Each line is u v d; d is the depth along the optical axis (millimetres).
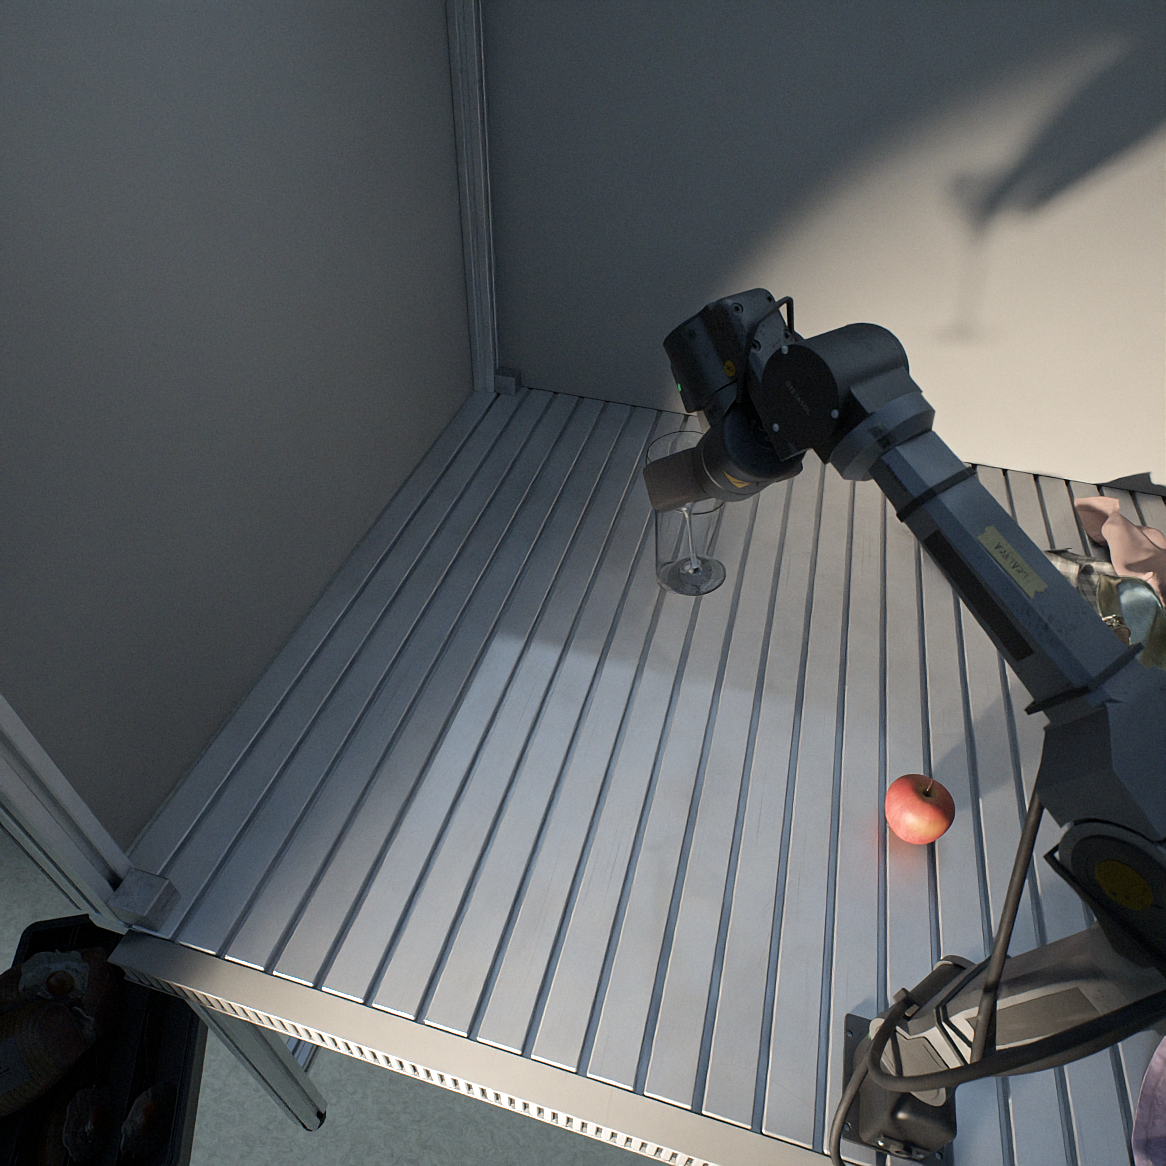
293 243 832
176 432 723
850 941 734
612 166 1152
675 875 776
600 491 1222
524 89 1116
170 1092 1309
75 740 682
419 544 1119
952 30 948
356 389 1023
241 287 768
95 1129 1259
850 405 401
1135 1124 634
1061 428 1230
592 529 1155
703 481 552
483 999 700
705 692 942
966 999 502
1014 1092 649
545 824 824
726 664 977
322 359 932
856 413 400
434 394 1267
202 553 794
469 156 1167
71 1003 1296
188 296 702
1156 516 1219
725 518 1183
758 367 453
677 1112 635
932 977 580
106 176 595
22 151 528
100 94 576
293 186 812
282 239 813
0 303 535
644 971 709
